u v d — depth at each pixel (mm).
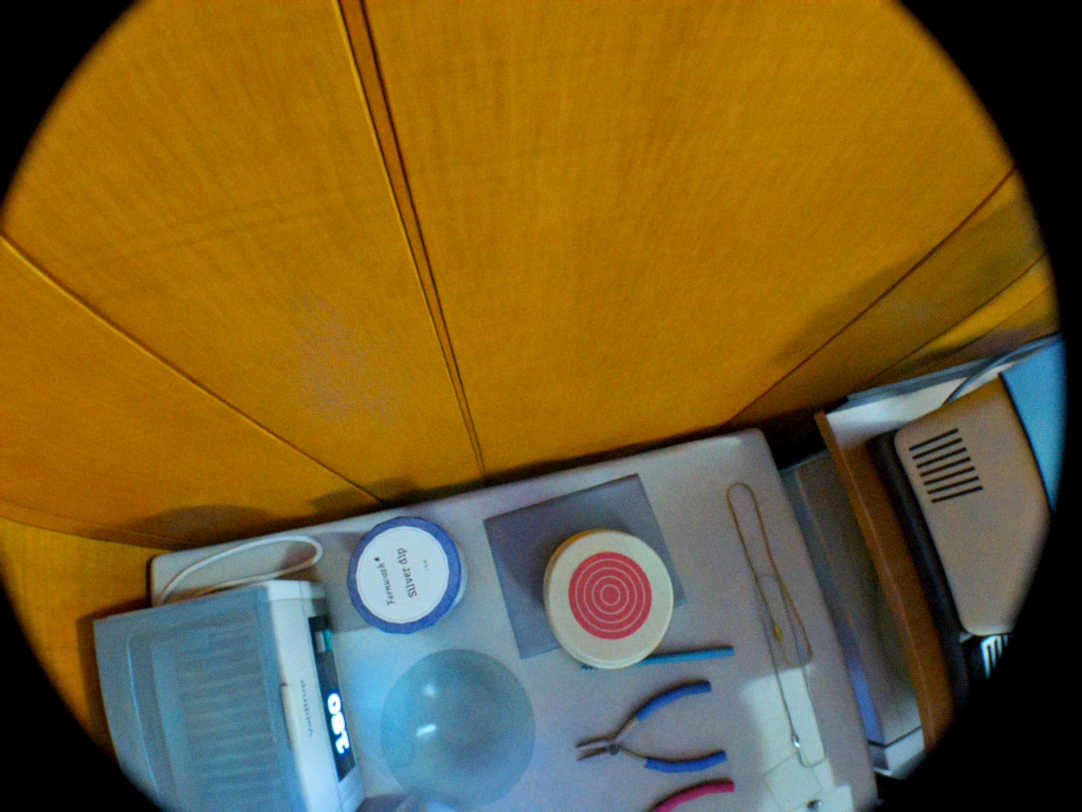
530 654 383
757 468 443
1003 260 247
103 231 105
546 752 356
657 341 246
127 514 318
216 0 69
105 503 287
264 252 128
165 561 408
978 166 155
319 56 84
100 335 140
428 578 337
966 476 288
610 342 234
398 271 150
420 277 159
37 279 111
